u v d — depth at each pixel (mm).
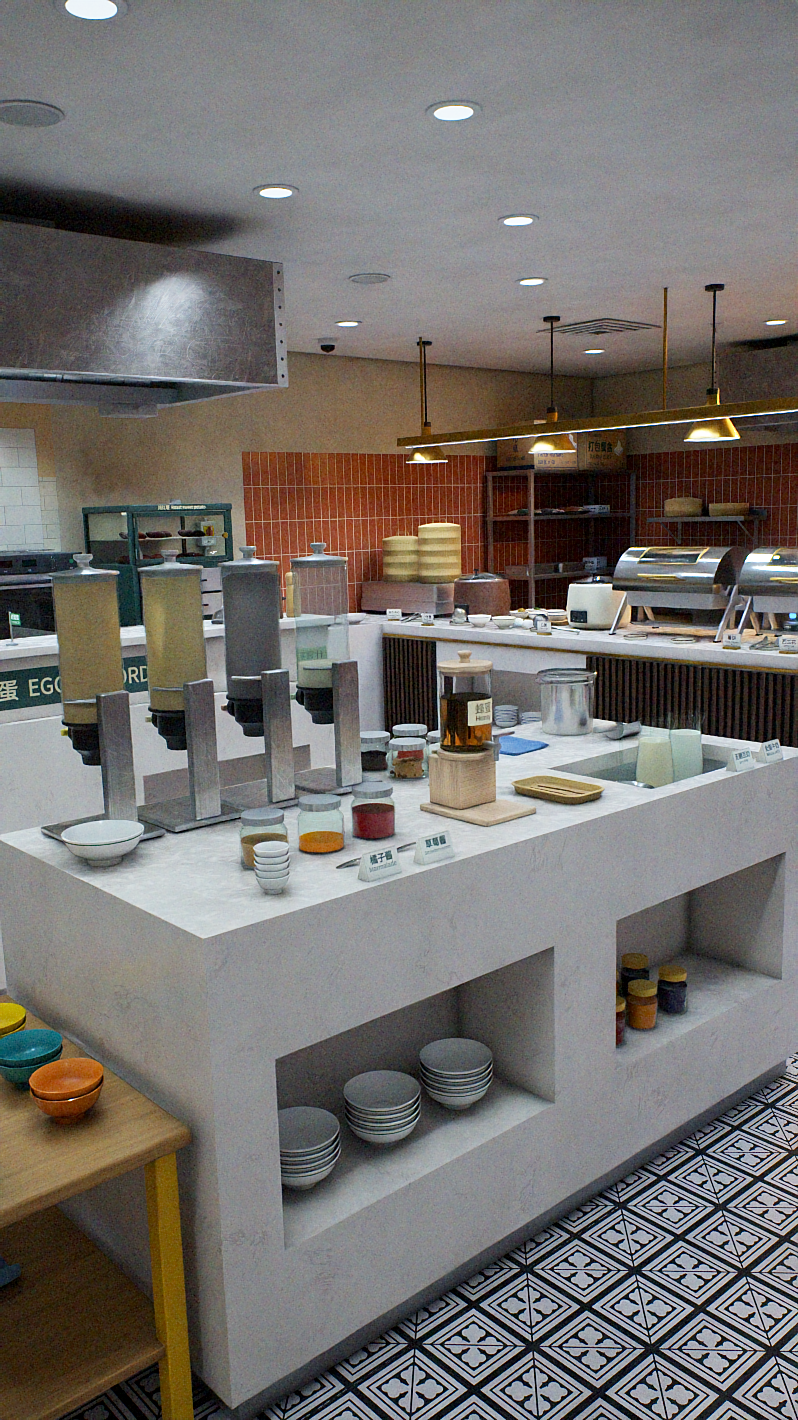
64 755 3590
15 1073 1871
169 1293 1818
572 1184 2390
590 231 4187
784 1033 2928
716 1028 2703
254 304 3911
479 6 2297
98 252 3519
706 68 2657
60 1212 2201
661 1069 2566
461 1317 2139
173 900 1873
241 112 2857
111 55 2485
